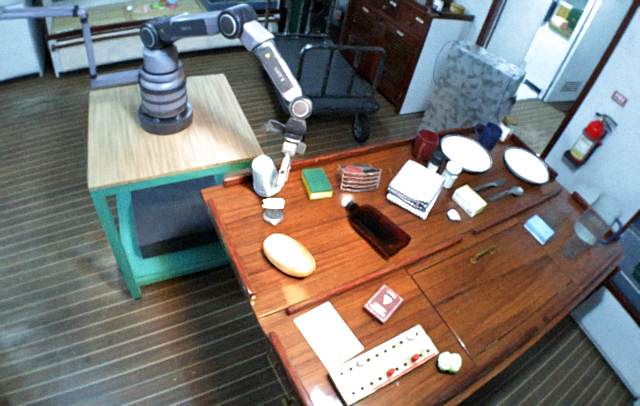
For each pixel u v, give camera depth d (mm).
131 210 1704
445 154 1408
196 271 1607
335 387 779
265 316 875
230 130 1344
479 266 1096
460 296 1009
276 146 2453
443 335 917
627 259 1684
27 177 1879
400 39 2743
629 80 1766
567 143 2241
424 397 798
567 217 1350
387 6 2739
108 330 1441
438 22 2466
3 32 2141
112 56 2670
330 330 872
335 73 2684
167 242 1535
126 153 1171
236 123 1378
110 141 1195
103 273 1612
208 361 1457
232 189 1122
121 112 1310
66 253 1631
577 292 1066
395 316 933
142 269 1512
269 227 1052
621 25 1697
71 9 921
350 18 3177
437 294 1001
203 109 1404
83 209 1824
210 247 1659
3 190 1779
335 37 3896
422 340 872
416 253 1086
